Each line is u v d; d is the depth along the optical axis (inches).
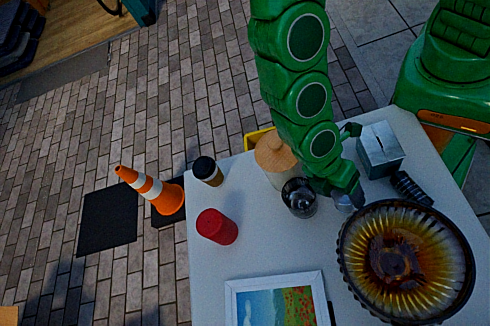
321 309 22.30
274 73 13.91
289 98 14.27
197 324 25.26
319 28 12.88
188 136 75.21
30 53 120.65
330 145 17.12
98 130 87.56
